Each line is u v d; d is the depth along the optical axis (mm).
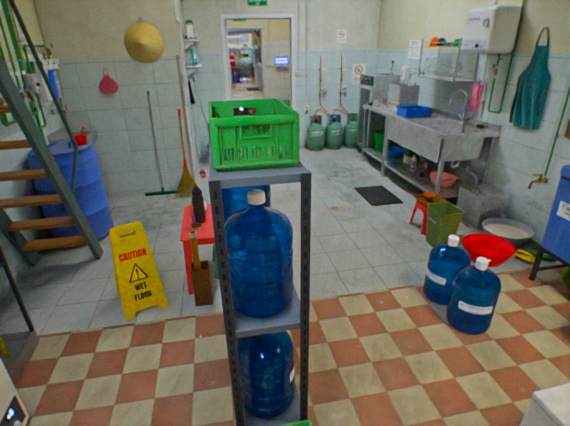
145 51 3836
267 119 1107
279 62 9043
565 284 2695
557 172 3006
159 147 4396
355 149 6308
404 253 3155
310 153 6120
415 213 3892
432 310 2473
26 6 3411
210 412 1810
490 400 1831
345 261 3059
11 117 3006
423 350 2150
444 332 2281
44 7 3599
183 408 1832
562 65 2858
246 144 1135
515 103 3315
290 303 1491
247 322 1393
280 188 4650
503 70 3462
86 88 3980
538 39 3030
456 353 2122
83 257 3197
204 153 6205
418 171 4541
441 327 2322
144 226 3734
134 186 4535
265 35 8775
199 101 5839
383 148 4872
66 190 2601
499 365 2032
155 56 3947
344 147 6436
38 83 3306
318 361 2095
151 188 4587
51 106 3791
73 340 2276
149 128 4282
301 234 1219
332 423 1744
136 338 2287
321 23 5690
